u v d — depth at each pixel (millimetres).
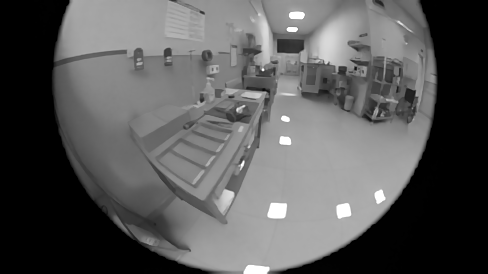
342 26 2494
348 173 611
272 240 205
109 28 219
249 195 670
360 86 1792
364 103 1580
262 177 873
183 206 458
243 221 408
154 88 535
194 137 449
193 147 384
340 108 2235
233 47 1554
